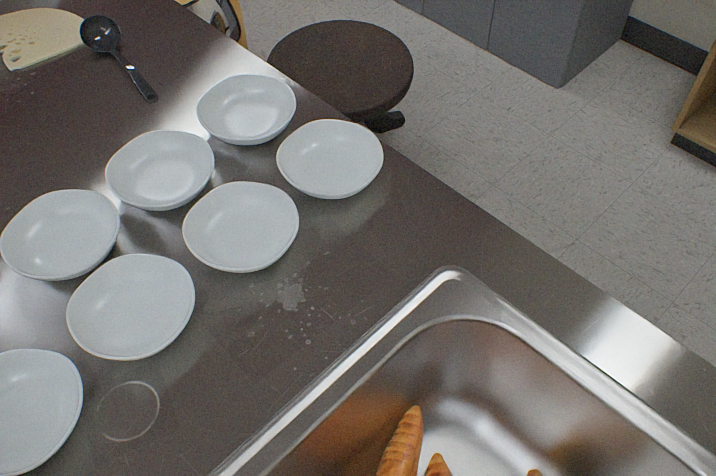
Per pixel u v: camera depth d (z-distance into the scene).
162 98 0.953
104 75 0.987
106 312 0.726
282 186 0.847
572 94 2.310
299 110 0.933
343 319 0.727
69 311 0.698
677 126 2.043
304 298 0.744
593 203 2.009
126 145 0.848
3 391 0.670
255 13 2.632
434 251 0.781
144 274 0.748
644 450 0.659
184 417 0.662
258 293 0.749
